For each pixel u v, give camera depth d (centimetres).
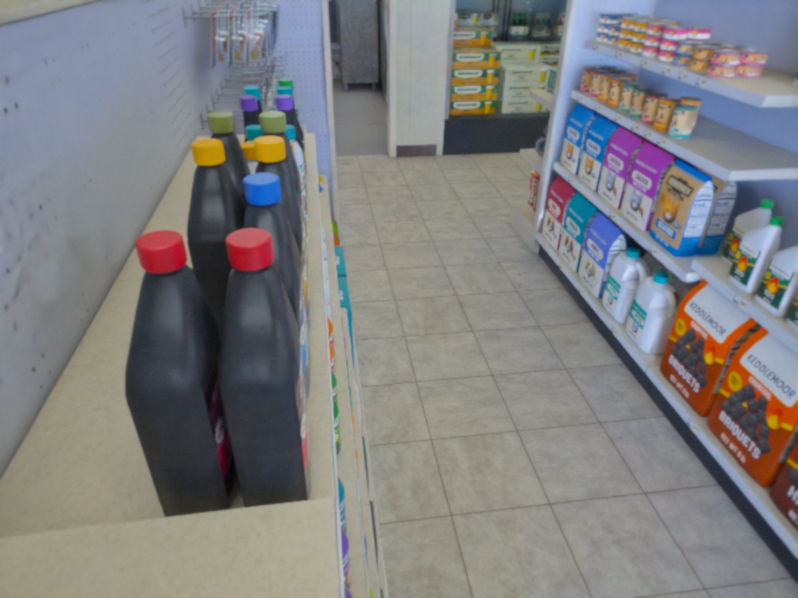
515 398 218.2
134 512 48.3
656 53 220.9
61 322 65.0
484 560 160.1
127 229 88.9
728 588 154.5
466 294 284.1
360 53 668.2
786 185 201.9
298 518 43.3
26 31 62.2
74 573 39.4
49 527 47.1
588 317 266.3
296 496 46.8
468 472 186.9
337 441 88.5
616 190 239.5
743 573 158.3
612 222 245.3
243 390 40.1
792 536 152.5
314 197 110.2
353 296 281.3
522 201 354.1
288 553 40.8
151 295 41.7
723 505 177.4
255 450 43.2
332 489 50.5
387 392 220.3
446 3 416.8
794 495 153.3
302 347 55.9
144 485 50.8
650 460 192.5
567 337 253.2
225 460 46.1
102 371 64.3
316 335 70.7
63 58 70.8
